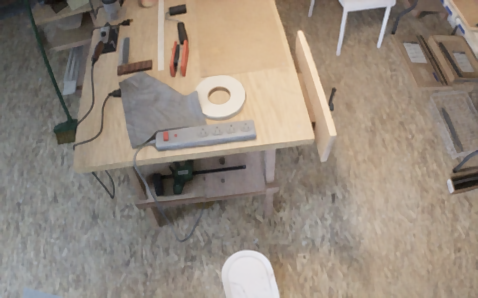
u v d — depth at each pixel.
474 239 1.771
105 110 1.158
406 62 2.341
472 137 2.096
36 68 2.420
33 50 2.522
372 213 1.874
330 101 1.210
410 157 2.031
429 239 1.790
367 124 2.139
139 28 1.344
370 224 1.846
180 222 1.866
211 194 1.598
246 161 1.672
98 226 1.850
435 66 2.335
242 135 1.072
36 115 2.208
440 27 2.607
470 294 1.619
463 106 2.216
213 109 1.125
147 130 1.115
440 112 2.187
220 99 1.170
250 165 1.662
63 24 1.799
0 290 1.639
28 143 2.103
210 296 1.685
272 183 1.671
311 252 1.785
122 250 1.791
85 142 1.090
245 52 1.260
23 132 2.145
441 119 2.026
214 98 1.172
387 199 1.910
